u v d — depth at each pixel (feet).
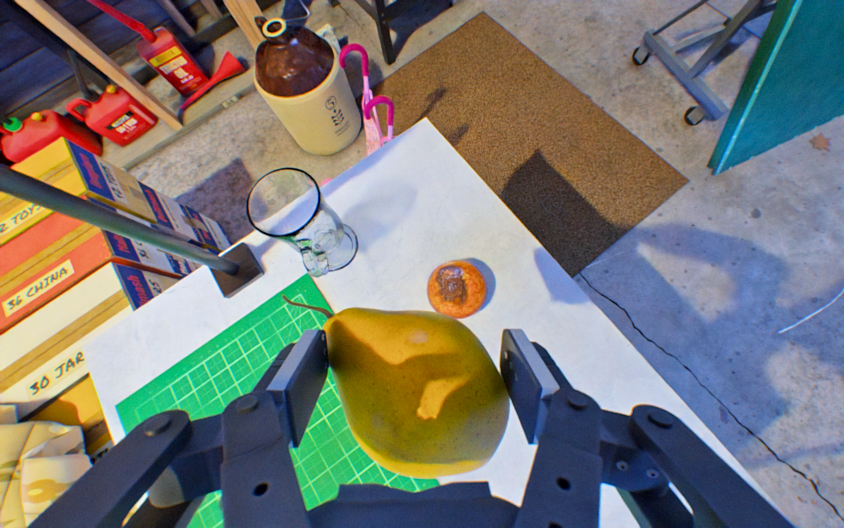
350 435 1.233
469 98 4.789
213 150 4.973
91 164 2.831
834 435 3.302
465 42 5.083
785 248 3.840
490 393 0.367
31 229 2.502
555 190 4.272
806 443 3.304
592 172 4.296
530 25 5.091
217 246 4.020
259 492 0.188
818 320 3.601
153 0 4.981
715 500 0.196
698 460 0.223
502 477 1.160
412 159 1.550
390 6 4.368
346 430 1.239
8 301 2.346
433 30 5.239
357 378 0.371
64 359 2.186
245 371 1.335
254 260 1.443
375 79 5.071
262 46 3.618
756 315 3.670
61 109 5.175
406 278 1.392
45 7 3.335
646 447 0.245
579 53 4.864
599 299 3.869
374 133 3.479
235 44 5.544
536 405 0.305
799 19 2.785
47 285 2.353
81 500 0.193
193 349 1.390
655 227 4.046
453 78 4.914
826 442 3.292
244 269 1.428
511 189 4.332
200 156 4.964
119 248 2.490
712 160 3.889
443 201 1.476
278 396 0.294
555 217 4.171
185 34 5.288
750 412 3.421
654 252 3.963
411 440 0.338
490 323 1.310
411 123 4.759
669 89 4.561
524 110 4.647
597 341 1.256
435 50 5.092
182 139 5.084
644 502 0.257
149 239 1.012
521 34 5.059
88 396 2.105
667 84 4.586
